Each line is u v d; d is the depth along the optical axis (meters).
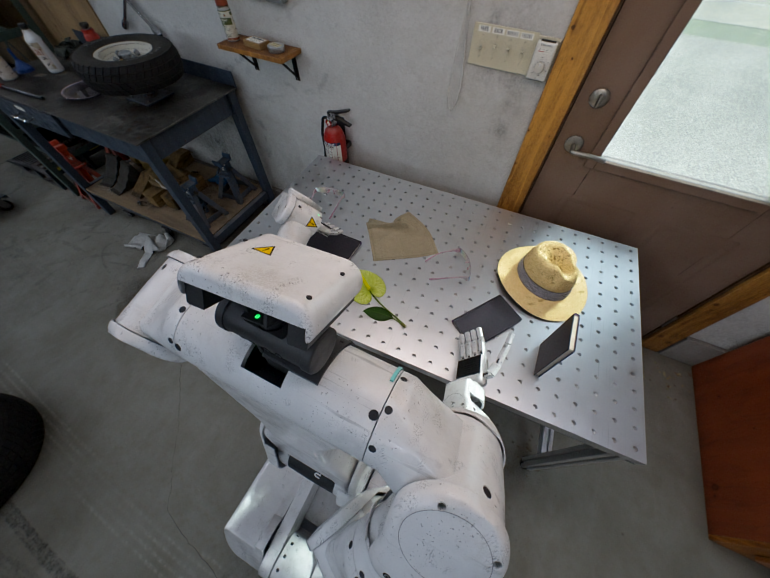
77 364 1.586
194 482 1.311
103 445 1.381
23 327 1.696
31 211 2.208
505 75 1.050
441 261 1.105
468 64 1.072
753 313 1.312
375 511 0.366
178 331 0.336
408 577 0.275
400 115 1.326
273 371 0.446
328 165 1.414
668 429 1.483
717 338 1.489
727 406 1.388
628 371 0.889
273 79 1.467
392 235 1.171
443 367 0.881
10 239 2.054
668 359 1.690
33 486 1.288
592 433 0.791
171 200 1.857
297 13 1.191
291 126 1.643
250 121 1.748
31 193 2.317
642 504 1.309
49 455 1.353
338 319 0.960
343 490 0.620
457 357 0.899
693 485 1.354
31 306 1.771
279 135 1.732
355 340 0.922
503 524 0.252
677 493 1.335
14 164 2.503
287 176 1.980
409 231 1.172
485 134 1.230
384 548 0.278
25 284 1.855
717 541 1.220
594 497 1.319
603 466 1.386
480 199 1.474
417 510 0.256
